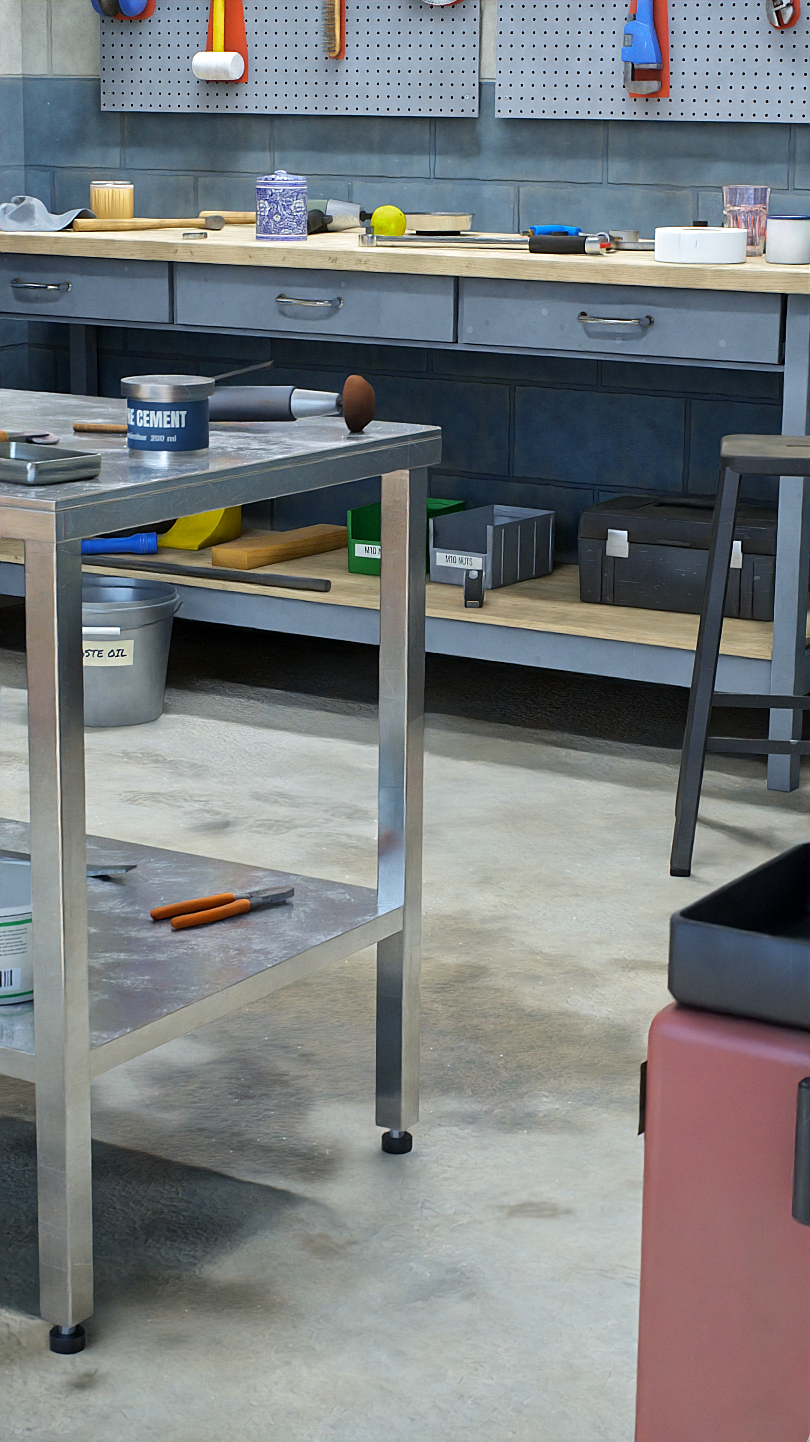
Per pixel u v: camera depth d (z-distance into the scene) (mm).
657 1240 1063
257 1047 3427
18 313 5427
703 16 5156
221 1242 2848
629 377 5409
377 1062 3072
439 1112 3216
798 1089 1000
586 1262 2809
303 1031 3487
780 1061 1020
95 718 5118
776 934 1124
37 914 2500
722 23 5138
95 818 4488
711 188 5239
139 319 5247
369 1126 3170
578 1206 2950
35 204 5413
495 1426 2463
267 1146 3107
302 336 5071
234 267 5106
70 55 5992
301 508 5891
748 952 1026
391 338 4974
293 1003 3593
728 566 4116
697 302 4614
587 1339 2636
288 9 5643
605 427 5459
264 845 4339
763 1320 1044
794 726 4679
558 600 5110
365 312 4971
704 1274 1055
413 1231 2881
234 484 2610
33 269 5363
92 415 2988
